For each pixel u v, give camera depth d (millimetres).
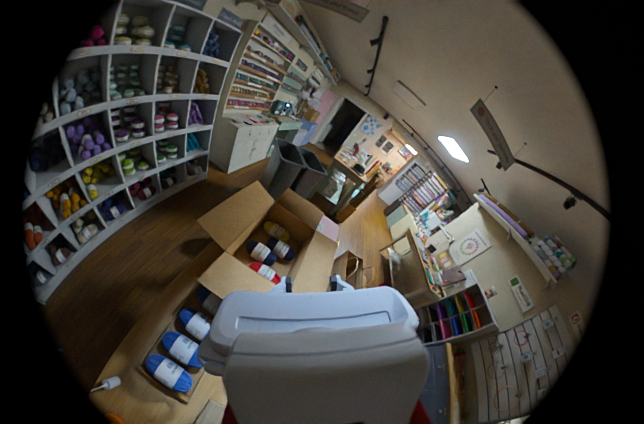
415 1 291
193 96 770
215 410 173
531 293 506
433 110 1646
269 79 1716
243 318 109
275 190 1485
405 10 414
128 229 762
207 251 525
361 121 4277
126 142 525
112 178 566
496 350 521
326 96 3842
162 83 617
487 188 1902
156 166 850
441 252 1951
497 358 457
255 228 687
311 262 589
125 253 662
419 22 453
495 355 495
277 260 686
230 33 627
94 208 411
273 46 1169
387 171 6425
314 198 2737
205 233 1241
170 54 381
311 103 3548
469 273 1344
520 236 777
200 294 368
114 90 273
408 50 862
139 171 763
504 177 1140
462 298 1190
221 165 1849
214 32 607
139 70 374
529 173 628
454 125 1481
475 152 1496
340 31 1182
